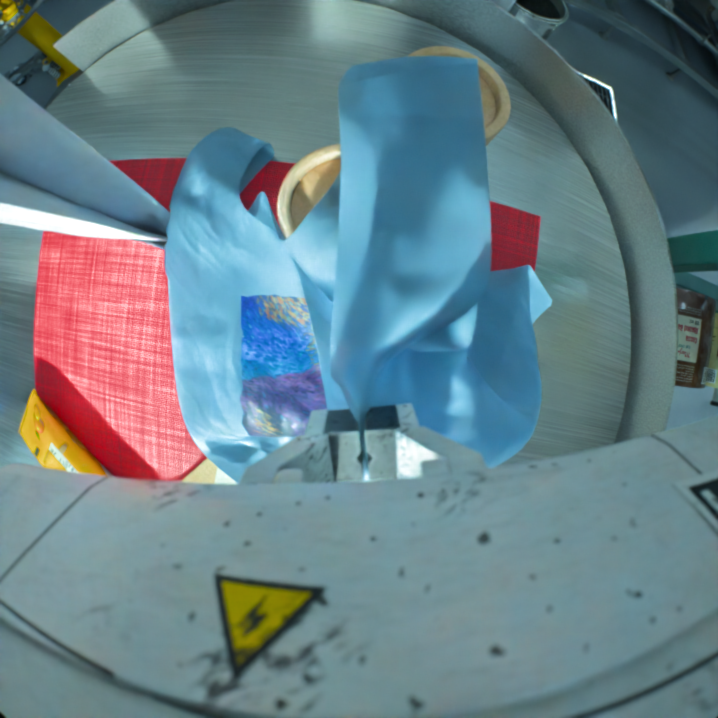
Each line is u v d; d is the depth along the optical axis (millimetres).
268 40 211
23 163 77
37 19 417
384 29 214
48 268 228
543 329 260
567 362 266
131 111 213
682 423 1186
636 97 945
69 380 245
